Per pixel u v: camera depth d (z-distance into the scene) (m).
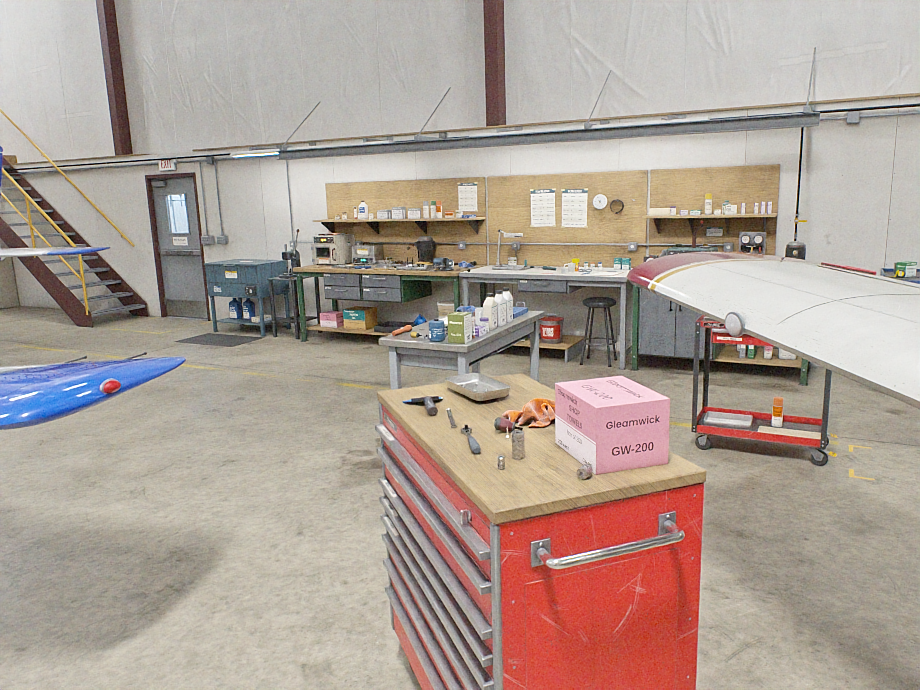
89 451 5.205
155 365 2.726
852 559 3.391
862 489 4.147
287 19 9.262
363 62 8.847
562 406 1.891
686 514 1.748
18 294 12.713
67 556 3.668
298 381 6.975
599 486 1.666
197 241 10.477
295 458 4.932
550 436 2.011
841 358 1.921
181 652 2.860
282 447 5.156
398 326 8.761
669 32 7.155
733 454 4.744
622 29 7.351
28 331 10.215
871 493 4.091
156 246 10.841
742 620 2.948
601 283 6.960
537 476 1.735
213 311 9.619
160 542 3.785
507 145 7.277
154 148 10.814
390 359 4.313
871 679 2.577
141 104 10.764
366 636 2.924
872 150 6.313
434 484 1.983
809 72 6.664
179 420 5.866
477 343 4.128
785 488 4.195
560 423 1.914
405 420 2.196
